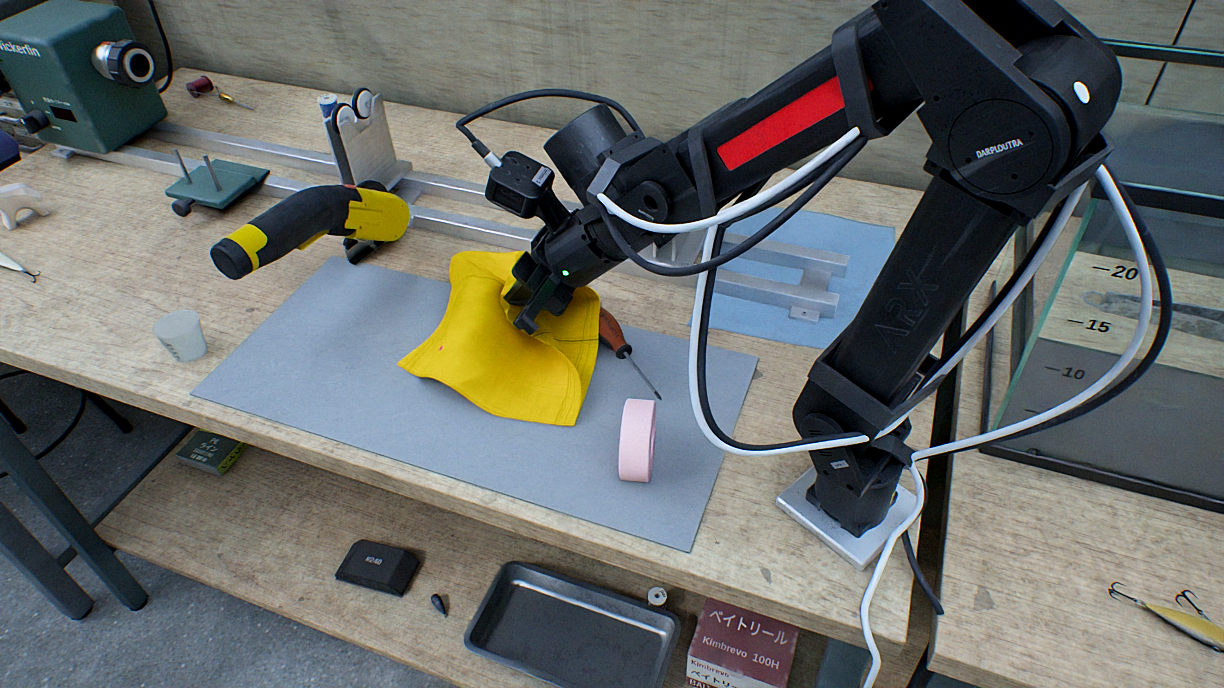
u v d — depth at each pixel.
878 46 0.411
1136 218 0.445
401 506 1.407
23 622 1.484
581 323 0.830
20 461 1.205
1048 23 0.395
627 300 0.878
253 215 1.025
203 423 0.787
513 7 1.070
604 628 1.226
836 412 0.572
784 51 0.974
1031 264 0.481
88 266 0.956
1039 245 0.475
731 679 1.101
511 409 0.759
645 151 0.613
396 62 1.201
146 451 1.777
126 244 0.987
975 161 0.392
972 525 0.656
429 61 1.178
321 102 1.183
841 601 0.610
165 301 0.903
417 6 1.125
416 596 1.279
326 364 0.816
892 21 0.383
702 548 0.648
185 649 1.435
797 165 1.067
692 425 0.741
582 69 1.093
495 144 1.139
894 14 0.380
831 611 0.605
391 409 0.768
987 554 0.636
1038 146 0.368
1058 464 0.684
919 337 0.493
